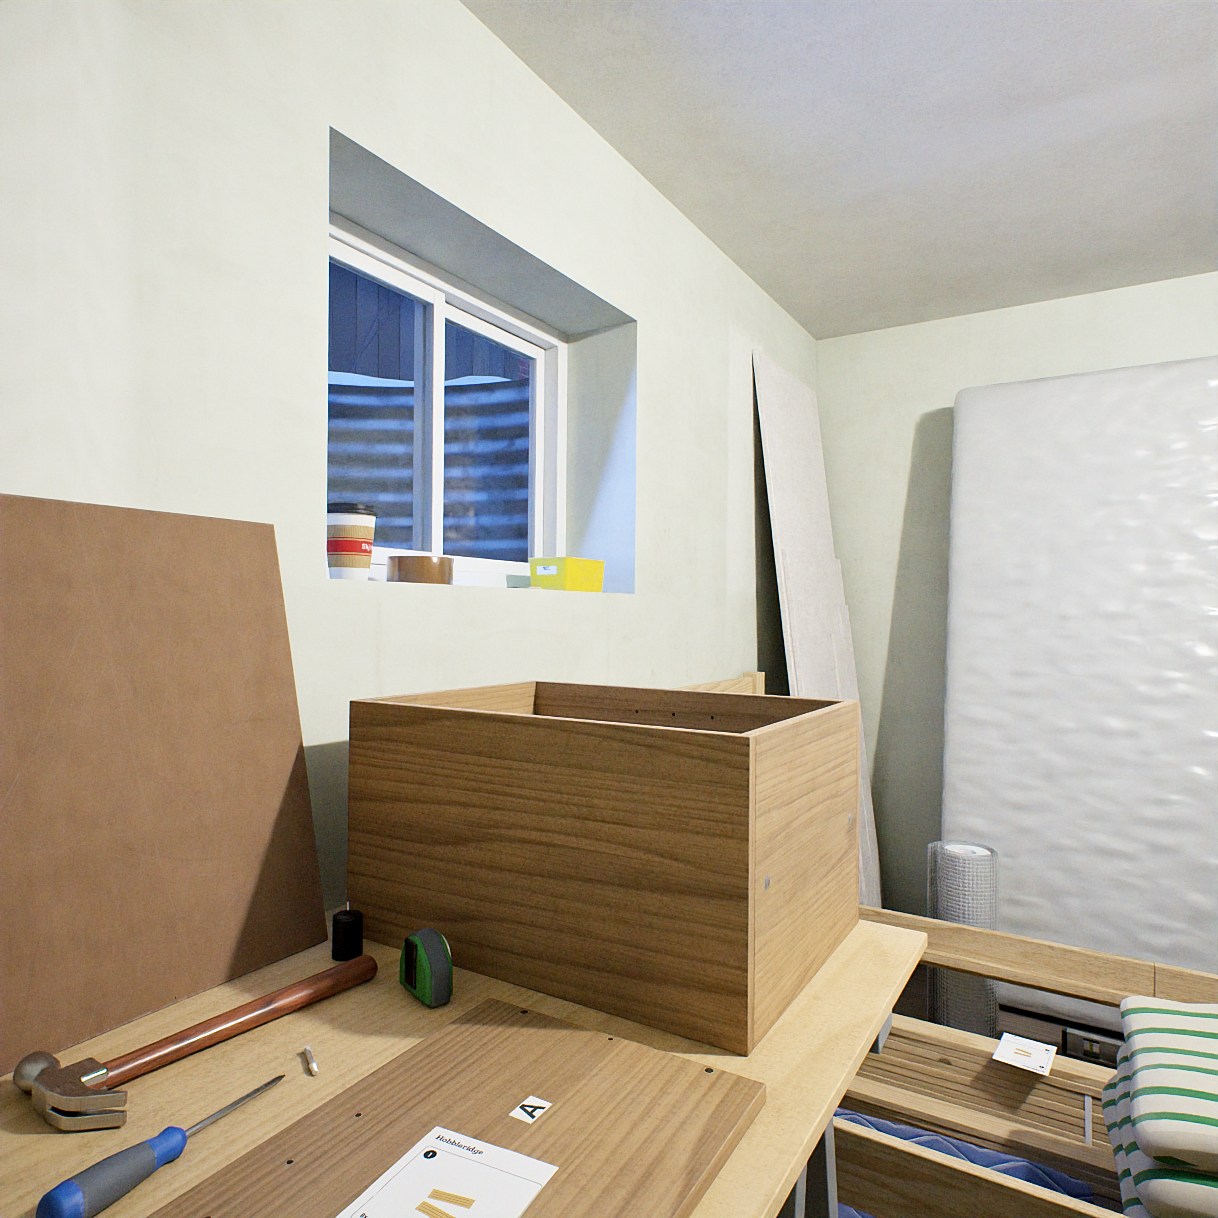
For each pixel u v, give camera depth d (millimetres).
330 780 1193
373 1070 748
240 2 1068
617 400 1982
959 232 2250
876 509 3011
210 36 1033
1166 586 2325
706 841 798
